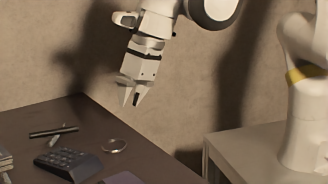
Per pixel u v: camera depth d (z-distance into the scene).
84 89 1.469
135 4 1.476
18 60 1.331
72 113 1.302
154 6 1.029
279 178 1.235
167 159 1.071
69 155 1.050
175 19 1.057
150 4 1.031
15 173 1.025
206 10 0.959
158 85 1.611
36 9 1.316
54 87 1.414
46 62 1.378
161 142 1.690
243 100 1.844
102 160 1.073
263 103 1.909
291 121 1.254
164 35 1.046
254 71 1.830
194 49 1.647
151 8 1.029
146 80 1.085
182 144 1.745
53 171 1.018
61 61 1.402
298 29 1.180
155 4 1.029
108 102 1.528
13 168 1.044
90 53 1.444
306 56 1.163
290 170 1.268
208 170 1.477
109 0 1.425
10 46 1.307
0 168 1.029
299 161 1.257
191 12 0.980
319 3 1.131
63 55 1.399
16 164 1.060
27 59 1.344
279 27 1.257
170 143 1.713
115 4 1.440
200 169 1.831
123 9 1.459
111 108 1.540
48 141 1.158
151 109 1.625
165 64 1.601
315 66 1.225
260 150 1.372
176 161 1.062
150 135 1.655
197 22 0.985
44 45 1.359
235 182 1.295
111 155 1.092
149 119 1.633
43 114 1.300
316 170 1.244
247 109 1.870
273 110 1.953
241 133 1.471
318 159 1.244
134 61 1.060
